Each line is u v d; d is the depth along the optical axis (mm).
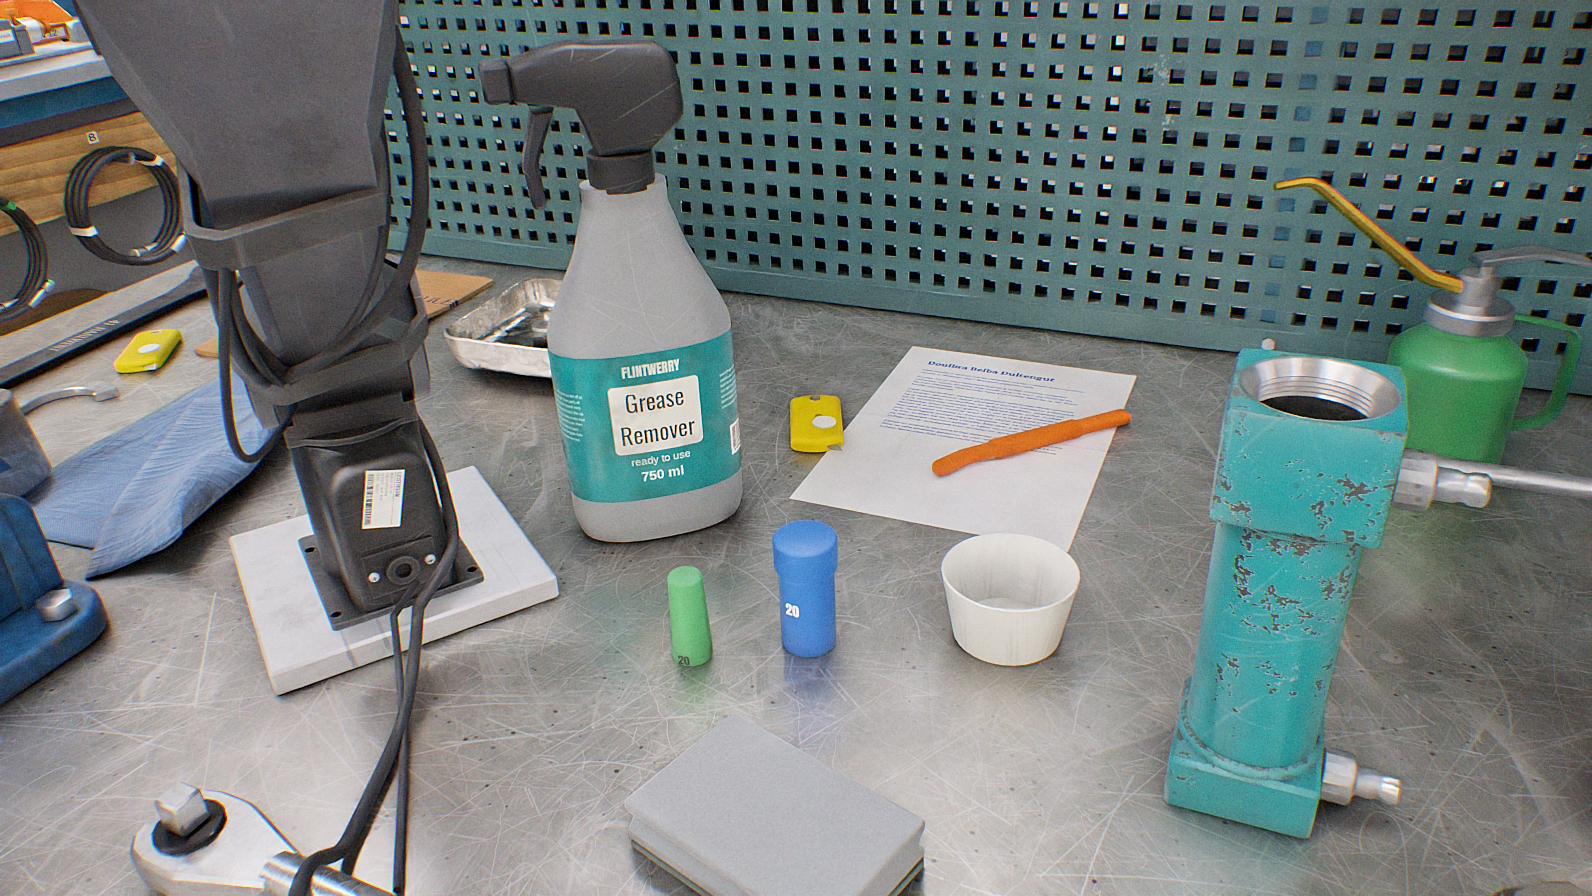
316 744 521
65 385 866
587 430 617
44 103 2186
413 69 3075
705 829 433
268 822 453
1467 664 536
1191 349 855
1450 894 425
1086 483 692
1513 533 628
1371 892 427
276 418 547
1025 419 767
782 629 563
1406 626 562
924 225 896
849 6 841
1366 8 712
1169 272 836
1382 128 739
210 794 468
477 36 981
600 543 657
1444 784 472
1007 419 769
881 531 656
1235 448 386
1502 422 656
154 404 845
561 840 465
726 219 966
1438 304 654
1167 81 777
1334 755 457
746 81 924
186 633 598
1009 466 714
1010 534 579
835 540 538
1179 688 530
